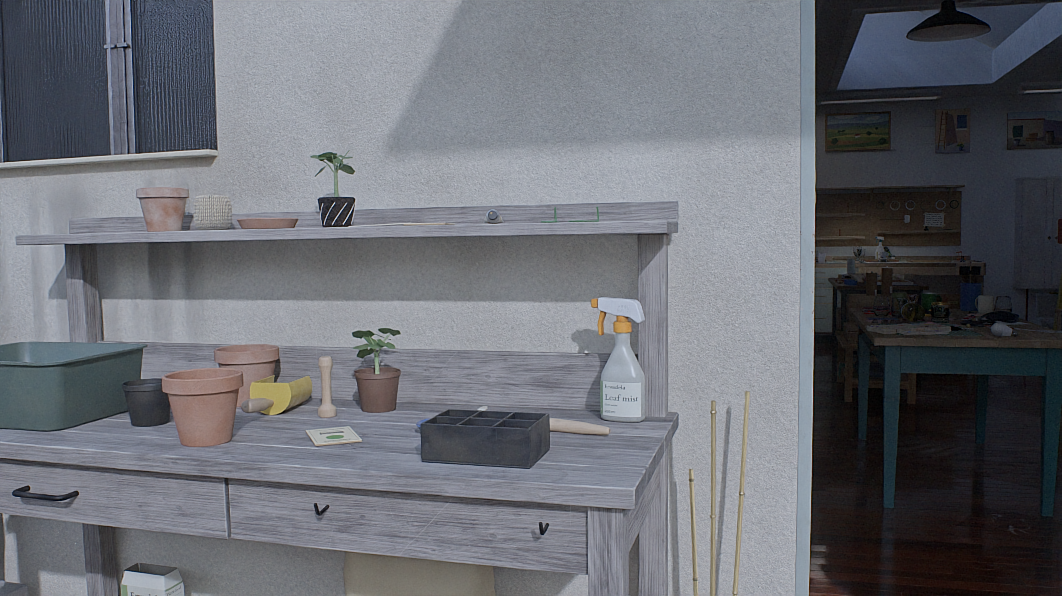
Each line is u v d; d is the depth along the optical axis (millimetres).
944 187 9447
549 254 1738
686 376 1680
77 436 1523
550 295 1745
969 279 8685
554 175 1722
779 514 1651
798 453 1632
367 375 1686
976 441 4821
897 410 3690
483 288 1784
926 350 3644
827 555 3206
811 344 1609
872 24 8677
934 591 2851
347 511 1331
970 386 6576
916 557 3157
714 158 1632
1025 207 9040
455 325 1808
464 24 1749
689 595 1714
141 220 1968
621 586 1206
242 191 1928
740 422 1658
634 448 1388
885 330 3748
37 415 1556
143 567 1975
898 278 7451
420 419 1636
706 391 1672
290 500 1359
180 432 1442
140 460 1400
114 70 2255
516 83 1729
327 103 1851
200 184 1958
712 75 1620
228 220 1786
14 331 2152
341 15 1825
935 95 8768
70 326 2005
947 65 8499
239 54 1902
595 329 1724
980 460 4462
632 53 1659
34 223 2105
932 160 9528
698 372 1673
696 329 1668
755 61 1596
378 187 1832
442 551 1291
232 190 1935
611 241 1701
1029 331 3756
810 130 1579
